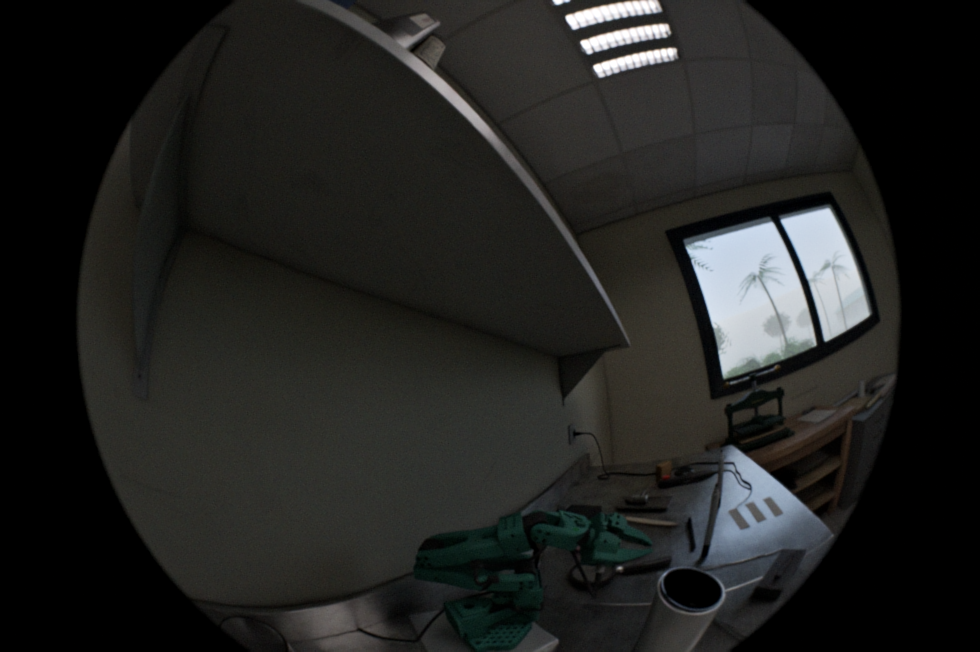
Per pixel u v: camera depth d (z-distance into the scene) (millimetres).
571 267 317
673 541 278
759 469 351
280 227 187
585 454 1052
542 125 1173
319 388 263
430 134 134
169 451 74
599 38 602
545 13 494
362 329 338
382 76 87
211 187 106
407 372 387
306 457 219
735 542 164
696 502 387
